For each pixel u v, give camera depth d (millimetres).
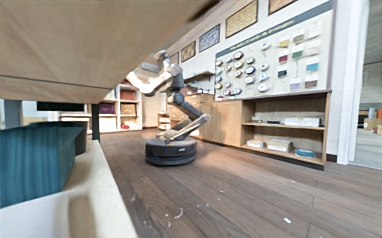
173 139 1109
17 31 148
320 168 951
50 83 404
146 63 3339
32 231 221
